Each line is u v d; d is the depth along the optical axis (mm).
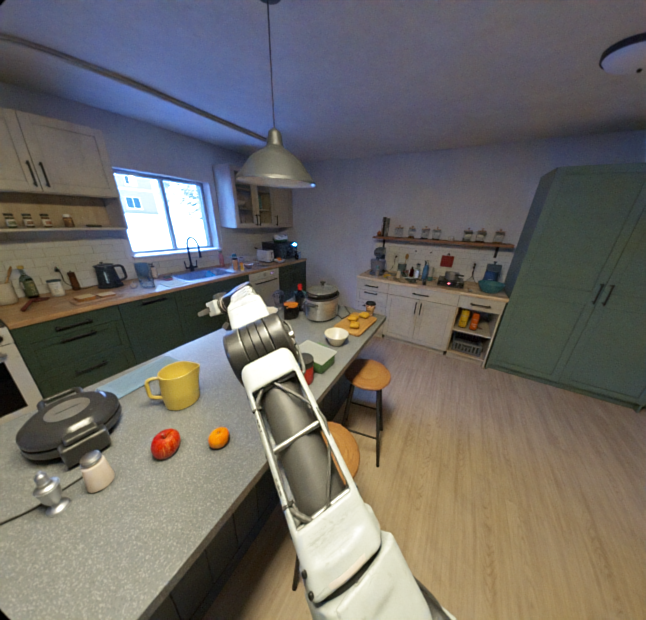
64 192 1821
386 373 1591
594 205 1987
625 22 962
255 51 1251
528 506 1489
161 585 502
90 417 752
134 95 1724
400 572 239
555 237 2154
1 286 1759
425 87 1518
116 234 2371
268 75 1455
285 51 1238
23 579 494
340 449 1070
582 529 1394
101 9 1022
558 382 2532
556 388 2538
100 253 2300
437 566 1218
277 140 1037
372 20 1026
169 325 2404
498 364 2691
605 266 2057
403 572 240
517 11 957
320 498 269
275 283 3659
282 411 321
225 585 1130
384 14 994
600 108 1744
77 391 871
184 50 1275
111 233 2338
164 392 879
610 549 1311
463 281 2859
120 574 515
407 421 2022
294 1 951
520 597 1134
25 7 975
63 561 528
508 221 2714
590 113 1830
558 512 1469
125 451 764
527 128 2150
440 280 2847
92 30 1153
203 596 1018
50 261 2041
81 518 603
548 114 1866
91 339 1915
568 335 2322
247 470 715
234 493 659
